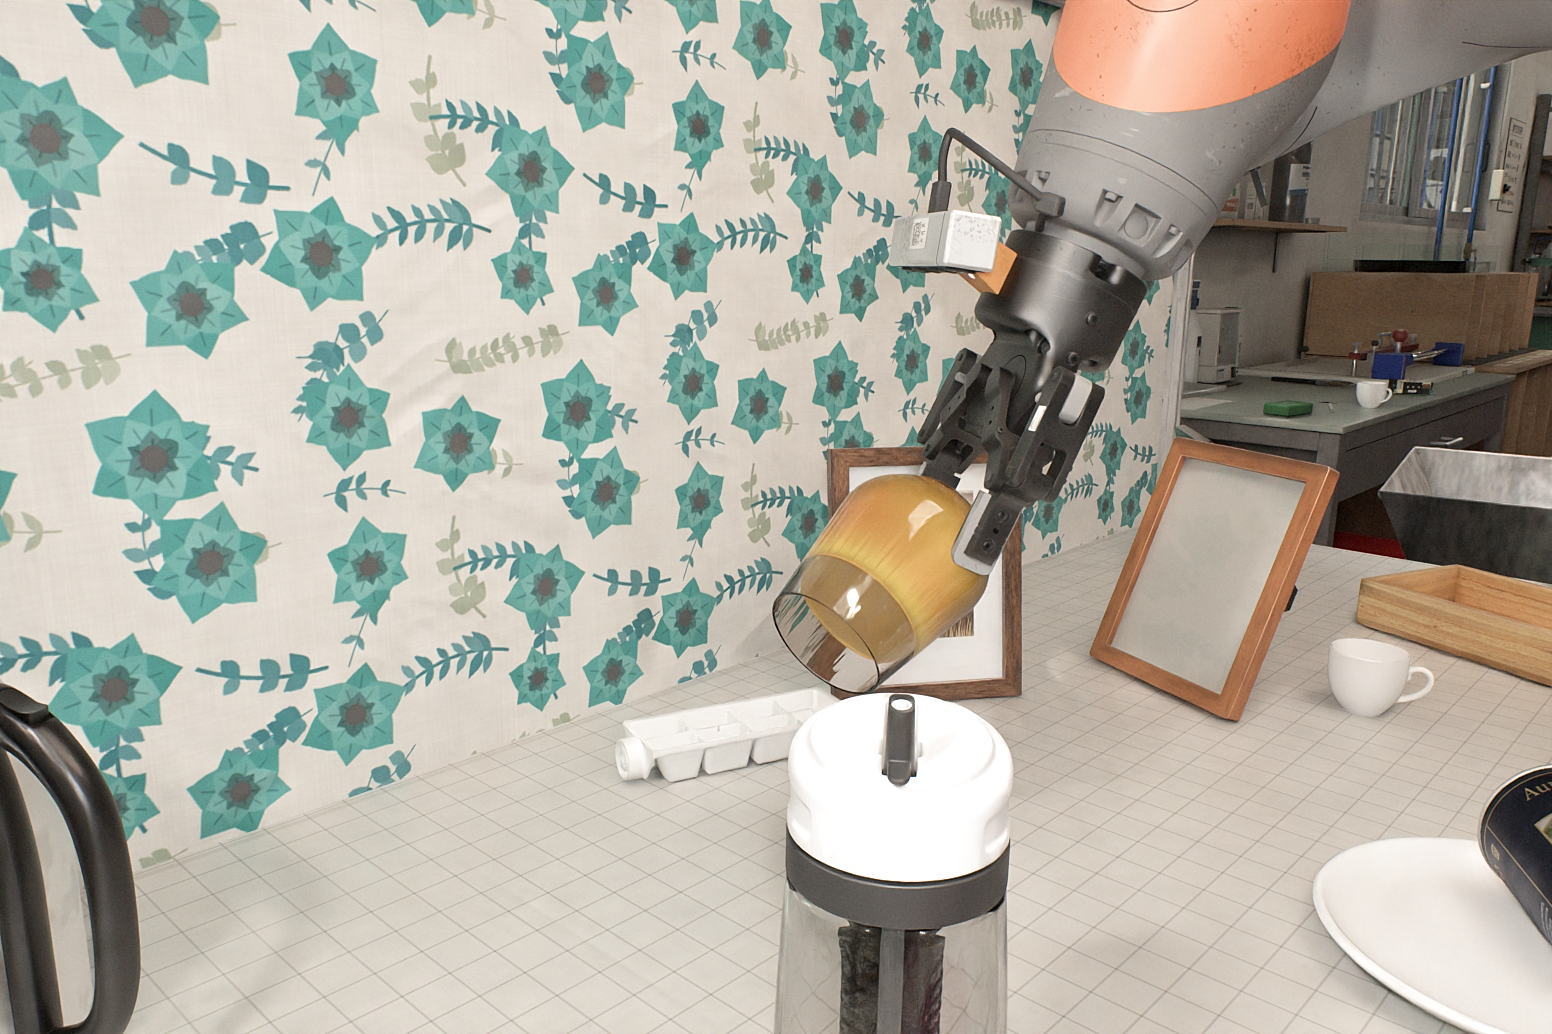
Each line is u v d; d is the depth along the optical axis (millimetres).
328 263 748
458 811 804
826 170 1076
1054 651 1141
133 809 716
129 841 717
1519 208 5704
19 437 639
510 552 889
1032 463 567
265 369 730
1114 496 1610
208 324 701
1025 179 549
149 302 675
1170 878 726
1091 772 874
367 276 769
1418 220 4697
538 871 727
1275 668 1100
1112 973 629
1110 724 964
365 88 747
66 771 472
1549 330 5047
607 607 969
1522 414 3764
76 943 547
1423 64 576
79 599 674
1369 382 2608
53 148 628
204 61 675
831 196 1086
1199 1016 594
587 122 875
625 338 936
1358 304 3641
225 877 717
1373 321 3619
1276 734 947
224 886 707
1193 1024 588
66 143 632
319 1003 598
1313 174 3648
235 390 719
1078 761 893
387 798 822
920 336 1223
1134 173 537
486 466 860
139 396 679
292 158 721
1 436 632
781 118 1022
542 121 846
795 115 1034
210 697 739
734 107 980
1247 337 3477
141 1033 574
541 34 834
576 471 922
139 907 683
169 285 681
